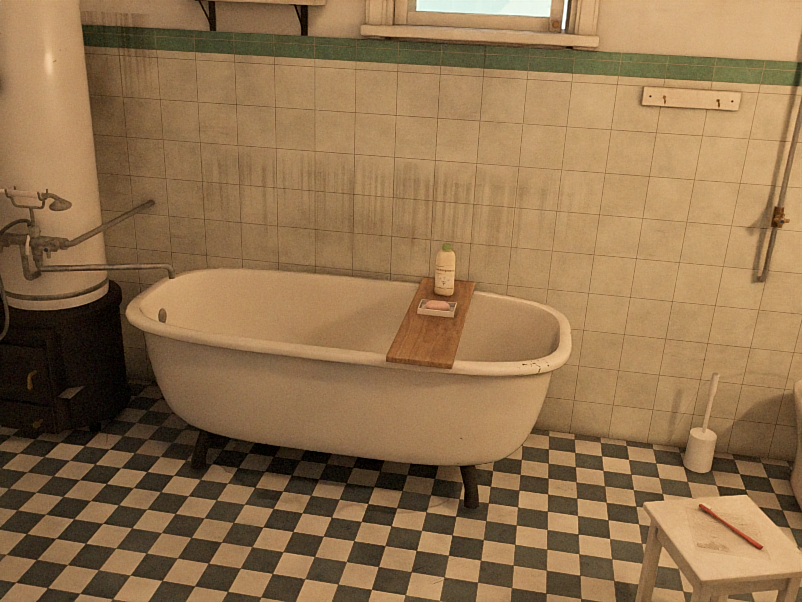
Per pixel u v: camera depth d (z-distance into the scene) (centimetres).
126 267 267.6
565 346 251.4
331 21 275.8
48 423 283.5
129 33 289.2
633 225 281.5
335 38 276.6
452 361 233.8
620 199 279.0
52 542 243.6
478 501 263.3
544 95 271.0
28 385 272.6
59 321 277.1
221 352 252.4
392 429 252.4
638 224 281.1
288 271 306.7
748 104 260.4
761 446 303.2
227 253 314.6
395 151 287.4
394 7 274.9
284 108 289.1
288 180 298.8
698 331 291.2
